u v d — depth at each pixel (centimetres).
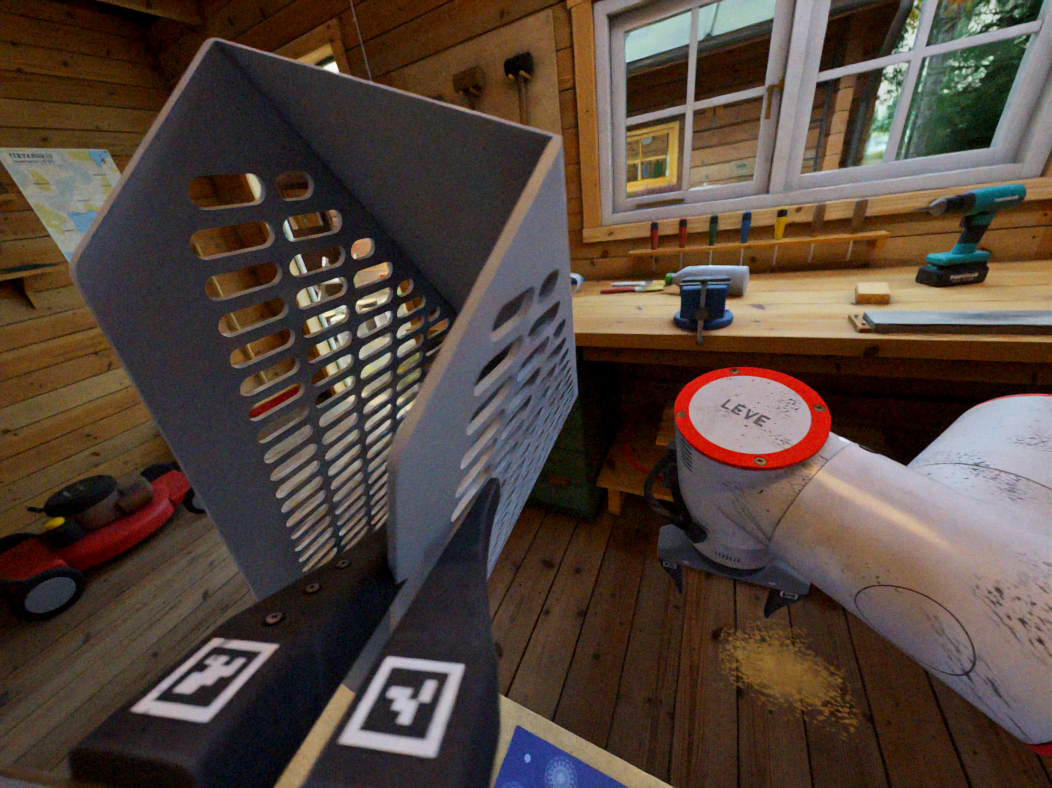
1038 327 72.0
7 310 181.5
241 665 5.9
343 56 168.8
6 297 185.9
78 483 182.7
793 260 132.8
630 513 159.1
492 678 5.8
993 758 83.5
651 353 111.1
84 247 8.9
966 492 17.3
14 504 188.4
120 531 178.1
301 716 6.3
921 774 83.0
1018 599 13.9
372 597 8.6
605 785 42.6
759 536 21.6
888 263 122.2
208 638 6.5
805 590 32.1
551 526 159.3
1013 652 13.7
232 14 185.2
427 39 151.6
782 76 116.7
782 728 93.0
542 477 154.4
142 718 5.1
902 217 115.9
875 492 17.7
